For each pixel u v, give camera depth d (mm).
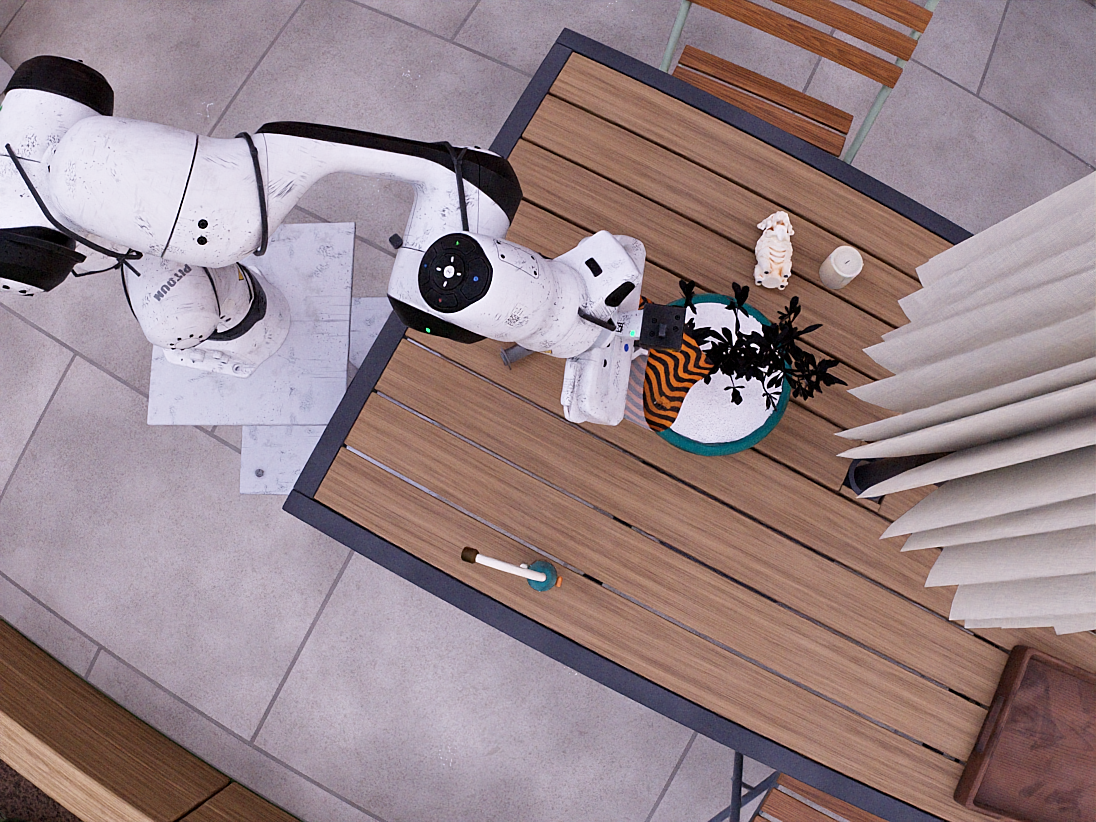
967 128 2095
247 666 1875
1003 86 2119
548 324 754
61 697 1702
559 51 1318
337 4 2158
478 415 1221
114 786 1477
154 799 1524
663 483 1204
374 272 2028
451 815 1819
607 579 1182
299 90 2113
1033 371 566
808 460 1208
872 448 707
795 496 1200
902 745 1138
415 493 1203
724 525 1194
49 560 1914
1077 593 551
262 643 1884
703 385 1121
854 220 1269
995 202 2059
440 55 2127
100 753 1571
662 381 976
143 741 1748
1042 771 1118
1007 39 2147
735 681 1157
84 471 1950
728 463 1208
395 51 2130
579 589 1180
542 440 1215
